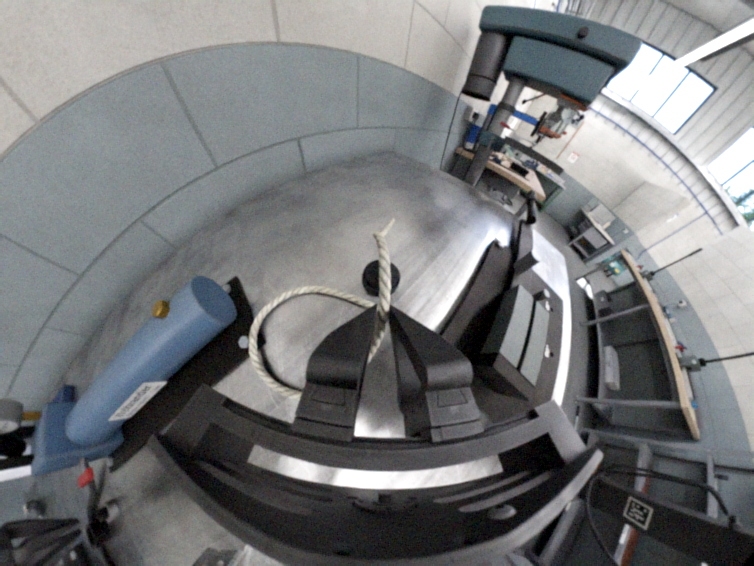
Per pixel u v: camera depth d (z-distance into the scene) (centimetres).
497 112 32.2
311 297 16.7
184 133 10.0
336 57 14.8
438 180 36.7
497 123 34.9
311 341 14.2
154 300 13.2
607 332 72.7
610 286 144.0
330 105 23.7
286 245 20.7
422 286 18.3
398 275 17.2
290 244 20.8
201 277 10.2
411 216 25.7
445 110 46.2
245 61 8.1
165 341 6.2
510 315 11.1
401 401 6.4
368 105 28.8
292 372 12.3
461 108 50.5
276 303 15.3
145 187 9.5
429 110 41.8
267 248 20.2
